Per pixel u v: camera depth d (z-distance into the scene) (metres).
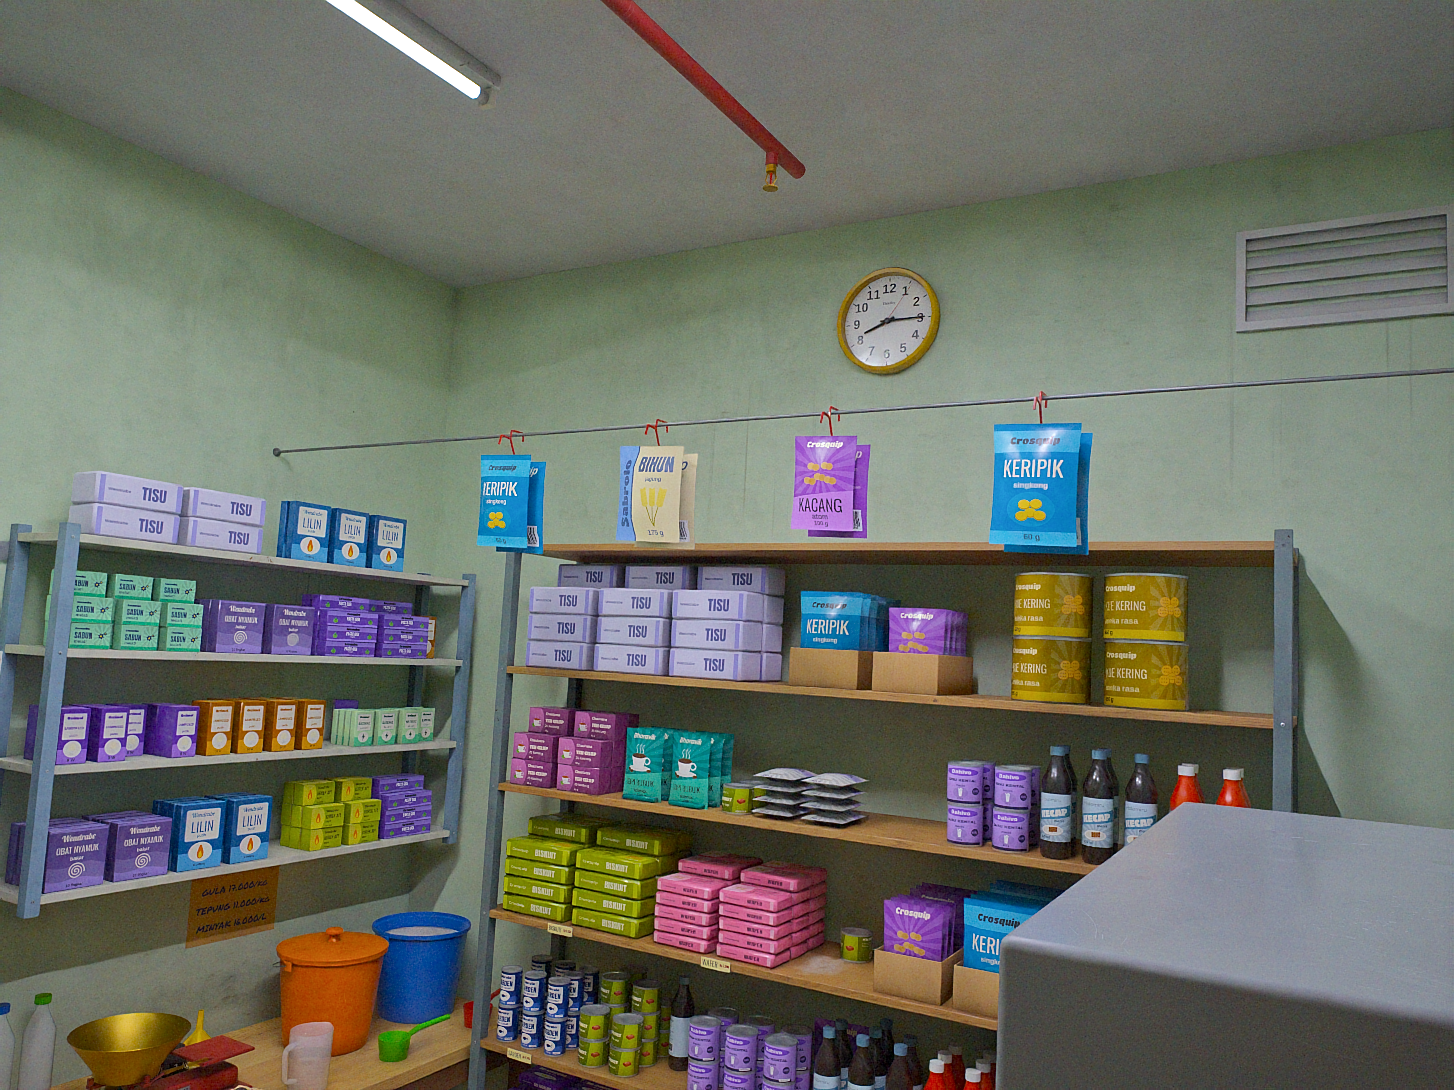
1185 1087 0.391
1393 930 0.475
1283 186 2.300
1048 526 1.828
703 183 2.617
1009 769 2.144
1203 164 2.378
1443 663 2.065
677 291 3.065
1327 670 2.161
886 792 2.593
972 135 2.306
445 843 3.269
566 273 3.279
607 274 3.199
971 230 2.643
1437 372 1.592
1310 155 2.280
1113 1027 0.406
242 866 2.563
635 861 2.559
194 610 2.471
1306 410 2.231
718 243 2.998
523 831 3.126
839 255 2.818
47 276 2.390
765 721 2.776
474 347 3.437
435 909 3.260
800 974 2.325
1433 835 0.790
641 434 3.072
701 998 2.779
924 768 2.553
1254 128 2.209
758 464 2.870
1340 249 2.227
